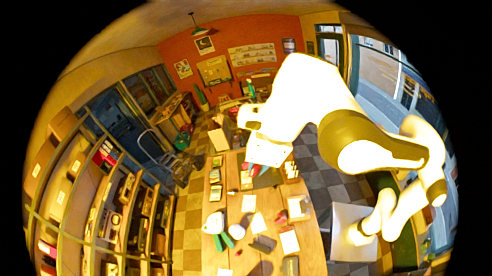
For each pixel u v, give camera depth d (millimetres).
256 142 273
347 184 1569
